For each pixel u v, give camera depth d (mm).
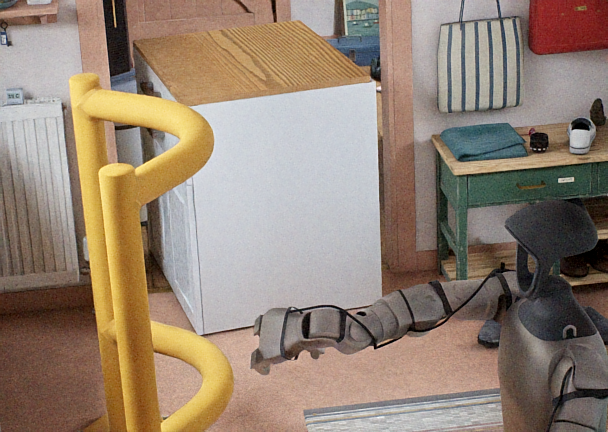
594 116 5204
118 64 6768
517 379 2458
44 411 4606
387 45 5099
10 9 4776
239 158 4842
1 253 5067
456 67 5098
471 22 5069
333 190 4976
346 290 5111
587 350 2390
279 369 4785
